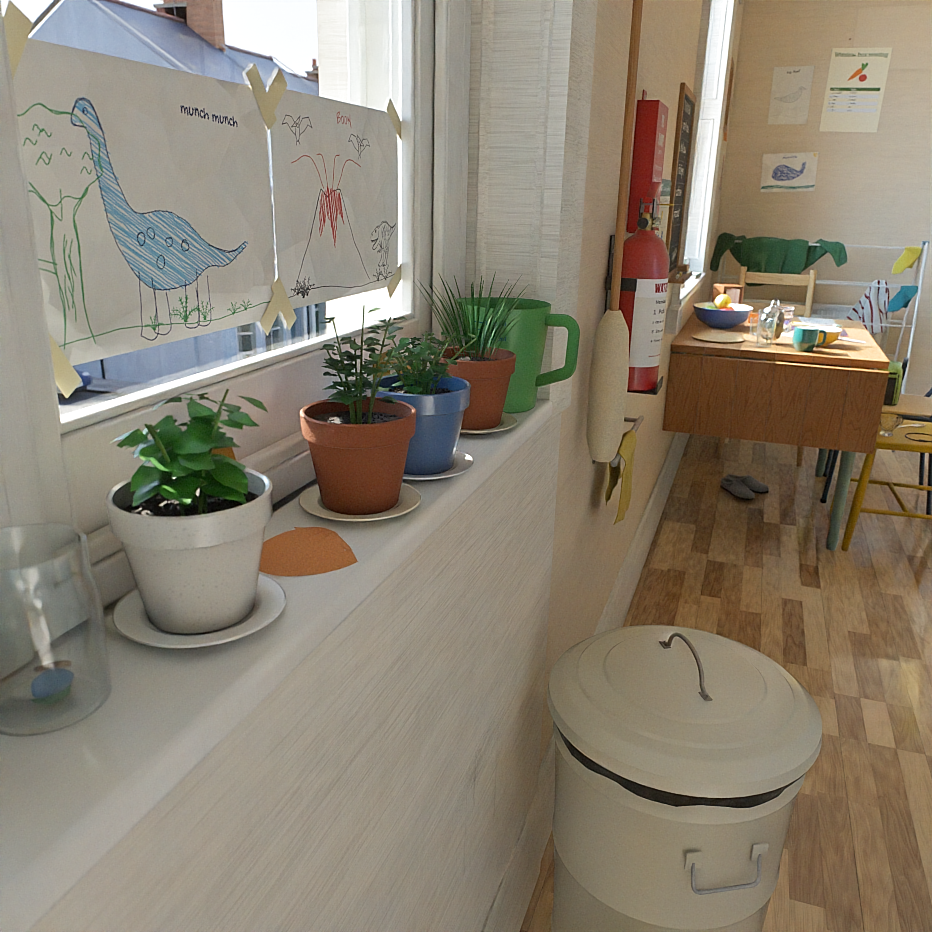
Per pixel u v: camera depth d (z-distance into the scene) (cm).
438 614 86.9
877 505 364.8
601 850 120.5
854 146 458.4
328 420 76.8
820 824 177.6
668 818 112.0
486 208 117.6
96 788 41.6
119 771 42.9
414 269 110.3
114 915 42.9
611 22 135.6
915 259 431.1
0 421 48.5
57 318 57.0
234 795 52.7
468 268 121.2
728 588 283.6
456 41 106.5
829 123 458.9
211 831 50.7
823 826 177.1
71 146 56.3
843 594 281.6
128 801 41.7
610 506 210.7
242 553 53.9
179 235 67.8
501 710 120.1
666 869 115.7
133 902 44.3
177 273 68.1
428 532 78.3
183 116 66.3
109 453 60.1
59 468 55.9
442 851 100.2
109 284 61.2
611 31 136.5
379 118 98.7
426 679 86.0
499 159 115.0
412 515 77.5
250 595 56.5
